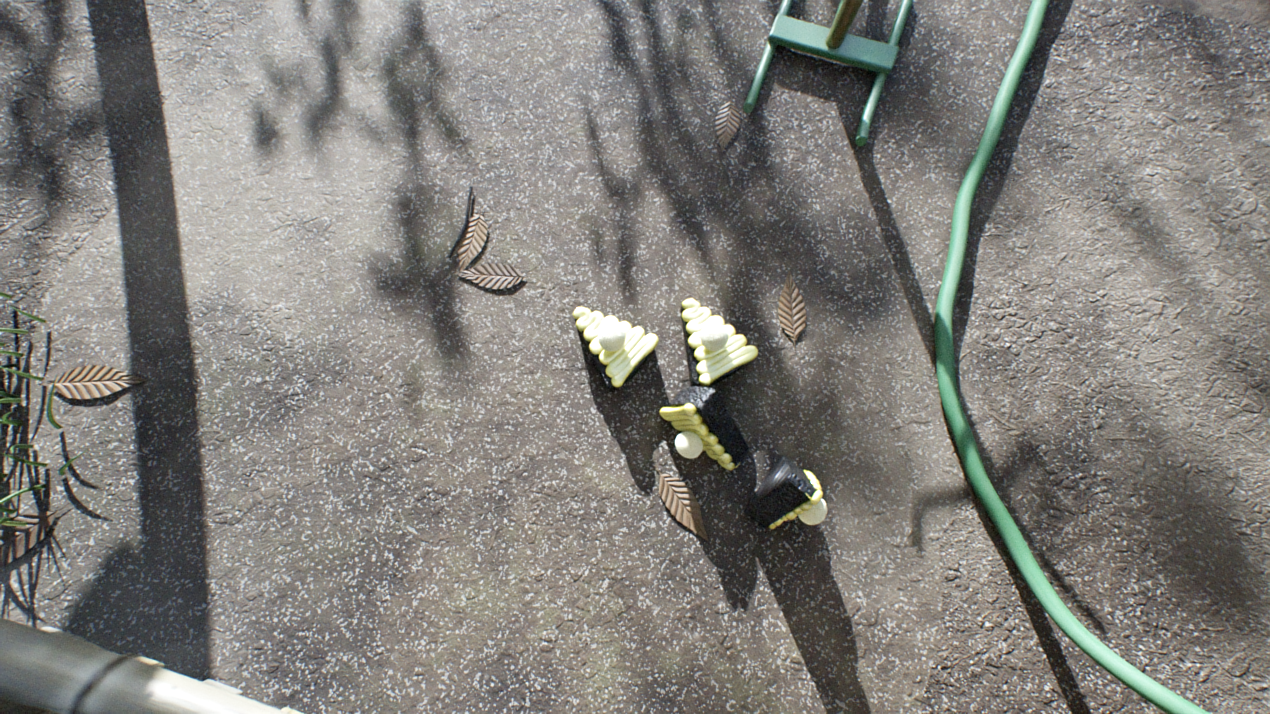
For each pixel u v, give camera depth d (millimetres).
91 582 649
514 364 705
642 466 677
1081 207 758
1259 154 772
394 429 686
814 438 686
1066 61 804
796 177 764
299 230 744
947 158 771
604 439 684
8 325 717
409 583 647
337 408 692
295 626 638
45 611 643
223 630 638
